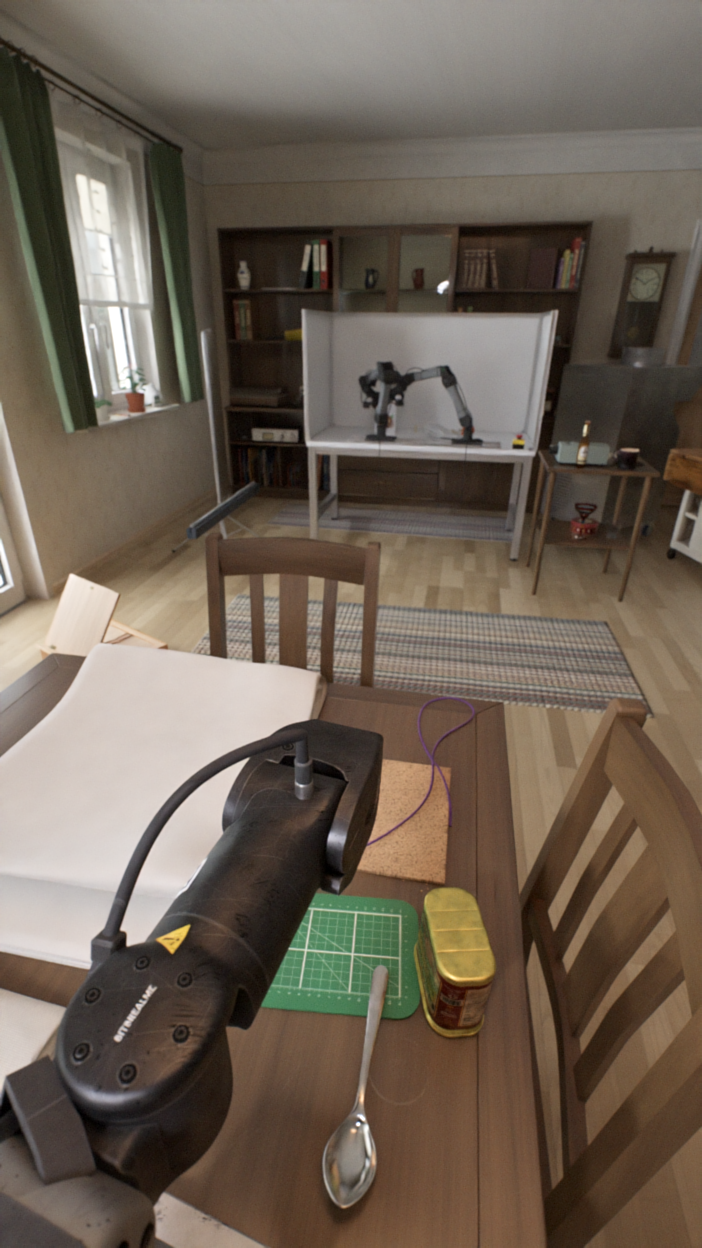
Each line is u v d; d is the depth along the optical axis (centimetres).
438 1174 46.1
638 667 264.8
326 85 324.8
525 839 174.8
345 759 39.2
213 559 134.7
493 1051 54.0
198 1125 23.8
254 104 353.5
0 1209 18.4
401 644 281.3
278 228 435.5
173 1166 23.8
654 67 298.8
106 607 233.5
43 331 276.6
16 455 292.2
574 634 292.1
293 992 58.4
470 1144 47.9
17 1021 52.8
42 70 285.5
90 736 90.9
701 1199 102.6
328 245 443.9
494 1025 56.1
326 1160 45.9
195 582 348.4
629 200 414.6
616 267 433.2
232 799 37.1
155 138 386.9
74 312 292.4
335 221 453.1
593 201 418.6
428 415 419.7
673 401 382.9
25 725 97.5
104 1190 19.7
